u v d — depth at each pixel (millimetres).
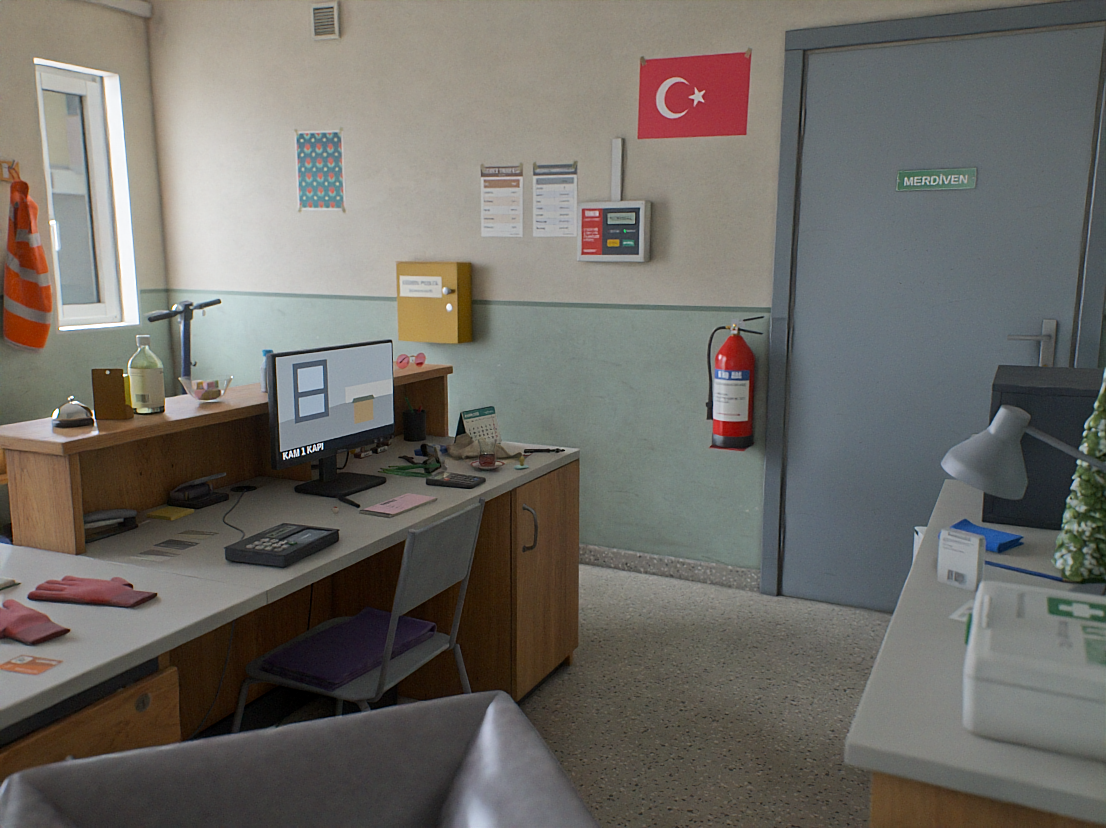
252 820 1315
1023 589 1439
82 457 2328
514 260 4371
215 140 4985
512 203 4332
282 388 2491
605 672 3322
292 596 3036
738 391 3857
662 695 3159
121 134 4975
